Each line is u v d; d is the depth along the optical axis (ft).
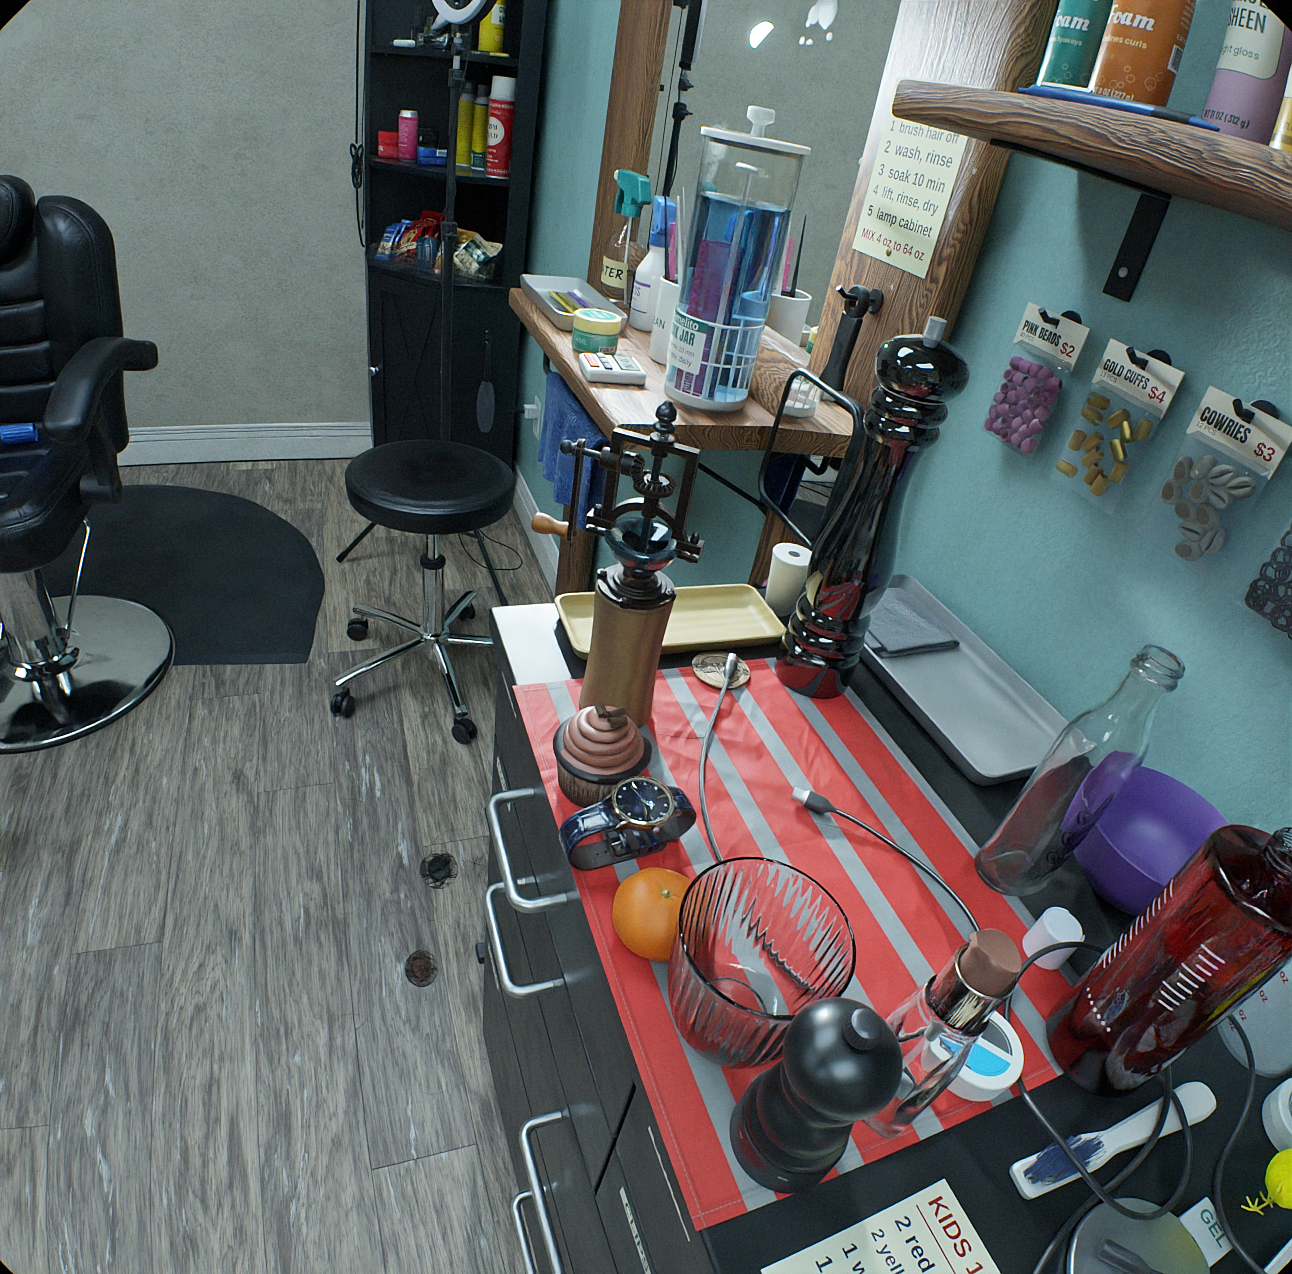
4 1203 2.810
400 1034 3.922
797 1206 1.082
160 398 7.962
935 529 2.608
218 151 6.764
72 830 4.504
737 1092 1.210
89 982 3.787
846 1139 1.043
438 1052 3.881
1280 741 1.595
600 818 1.456
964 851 1.710
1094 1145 1.140
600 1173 1.698
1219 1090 1.298
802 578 2.293
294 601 6.678
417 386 7.717
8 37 5.327
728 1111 1.183
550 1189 2.361
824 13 2.661
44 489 4.198
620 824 1.444
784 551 2.302
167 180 6.749
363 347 8.425
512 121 6.339
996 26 1.898
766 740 1.908
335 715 5.703
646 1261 1.403
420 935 4.404
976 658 2.335
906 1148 1.171
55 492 4.268
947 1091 1.253
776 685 2.094
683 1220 1.102
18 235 4.369
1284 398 1.513
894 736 2.005
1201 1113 1.232
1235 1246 1.003
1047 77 1.603
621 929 1.347
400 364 7.669
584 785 1.591
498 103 6.199
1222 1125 1.239
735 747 1.870
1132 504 1.908
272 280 7.668
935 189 2.216
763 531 3.388
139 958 3.959
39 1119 3.182
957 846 1.719
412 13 6.493
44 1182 2.961
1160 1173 1.163
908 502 2.722
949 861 1.679
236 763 5.180
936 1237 1.059
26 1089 3.273
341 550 7.494
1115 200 1.825
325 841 4.807
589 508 3.689
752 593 2.392
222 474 8.360
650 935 1.316
